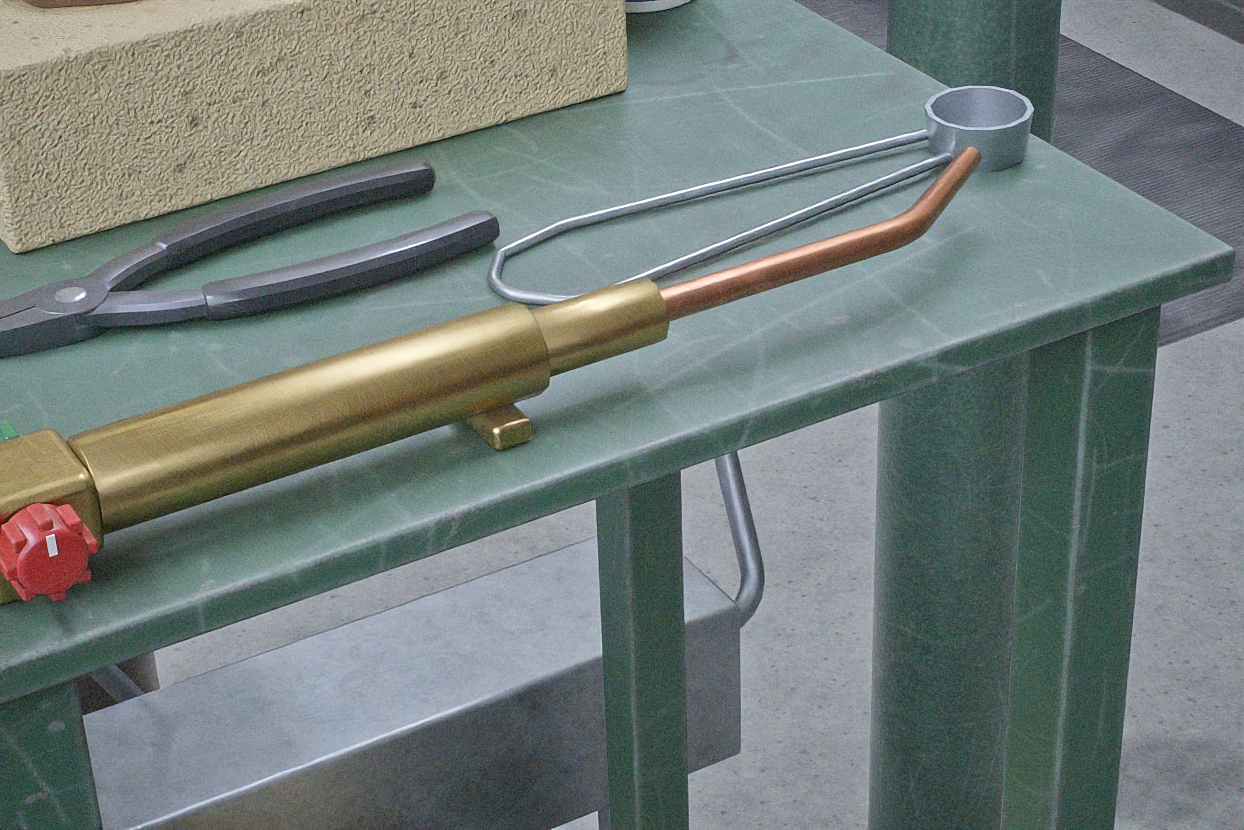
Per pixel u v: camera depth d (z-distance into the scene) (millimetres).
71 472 629
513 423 689
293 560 649
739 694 1345
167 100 804
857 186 812
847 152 836
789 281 733
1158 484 2148
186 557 652
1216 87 2845
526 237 792
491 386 682
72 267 793
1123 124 2757
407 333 685
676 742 1211
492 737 1266
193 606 636
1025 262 776
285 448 656
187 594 638
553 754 1293
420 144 861
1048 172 829
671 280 773
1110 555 837
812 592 2029
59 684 644
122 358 743
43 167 792
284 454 657
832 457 2202
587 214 804
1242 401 2260
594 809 1326
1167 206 2584
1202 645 1951
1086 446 807
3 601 634
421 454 691
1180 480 2152
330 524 663
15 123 780
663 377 723
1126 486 826
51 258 799
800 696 1913
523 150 856
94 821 669
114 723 1246
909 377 731
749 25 944
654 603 1162
